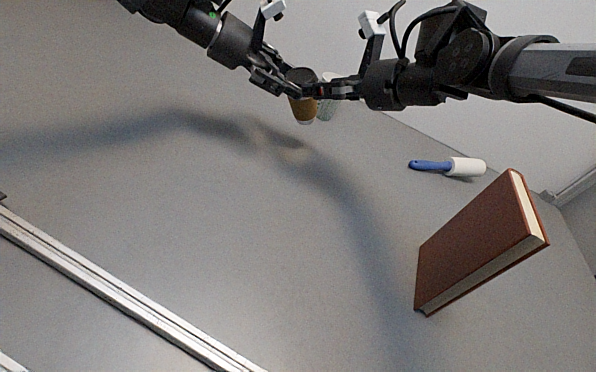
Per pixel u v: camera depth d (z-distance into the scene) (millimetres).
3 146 406
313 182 580
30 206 361
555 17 676
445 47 317
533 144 842
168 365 295
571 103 755
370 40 406
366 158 714
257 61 452
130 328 306
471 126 879
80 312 301
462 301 489
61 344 279
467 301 493
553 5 667
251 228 450
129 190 424
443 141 936
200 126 585
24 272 310
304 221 497
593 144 787
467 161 764
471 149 916
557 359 469
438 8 319
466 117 870
